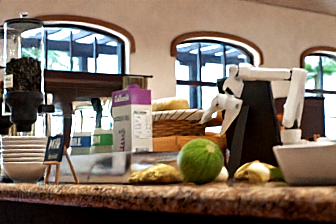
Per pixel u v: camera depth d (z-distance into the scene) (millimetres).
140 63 9696
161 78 9883
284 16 11421
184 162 1346
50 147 1739
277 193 1045
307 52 11599
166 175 1453
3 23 2351
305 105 10831
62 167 1849
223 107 1712
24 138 2024
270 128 1991
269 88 1965
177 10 10144
